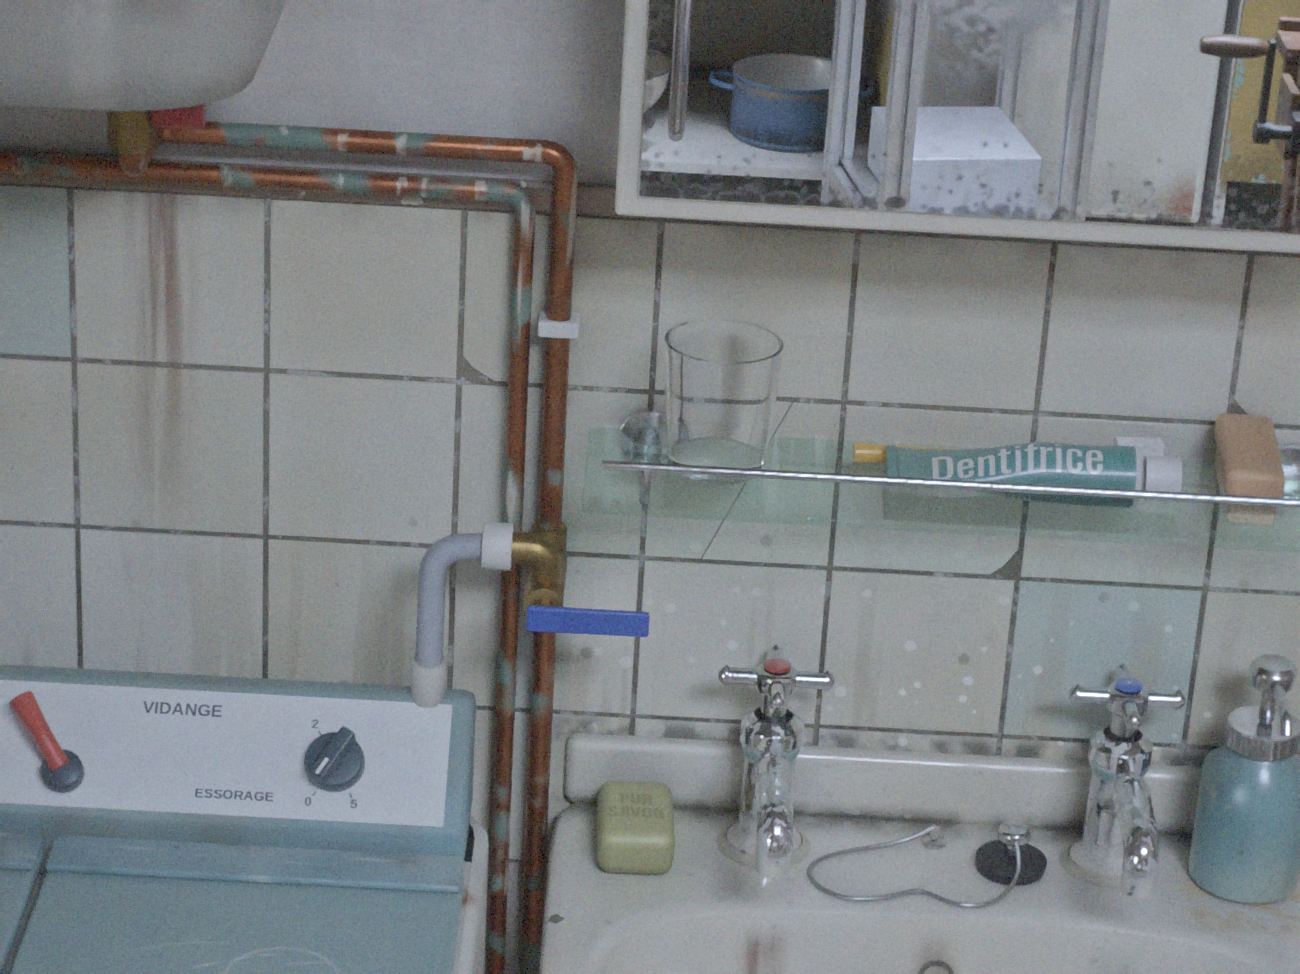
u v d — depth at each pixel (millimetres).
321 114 1853
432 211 1870
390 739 1886
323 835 1867
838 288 1885
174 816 1865
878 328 1894
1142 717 1997
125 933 1767
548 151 1833
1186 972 1920
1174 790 2007
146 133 1757
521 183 1859
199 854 1837
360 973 1744
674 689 1994
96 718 1886
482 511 1947
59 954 1745
